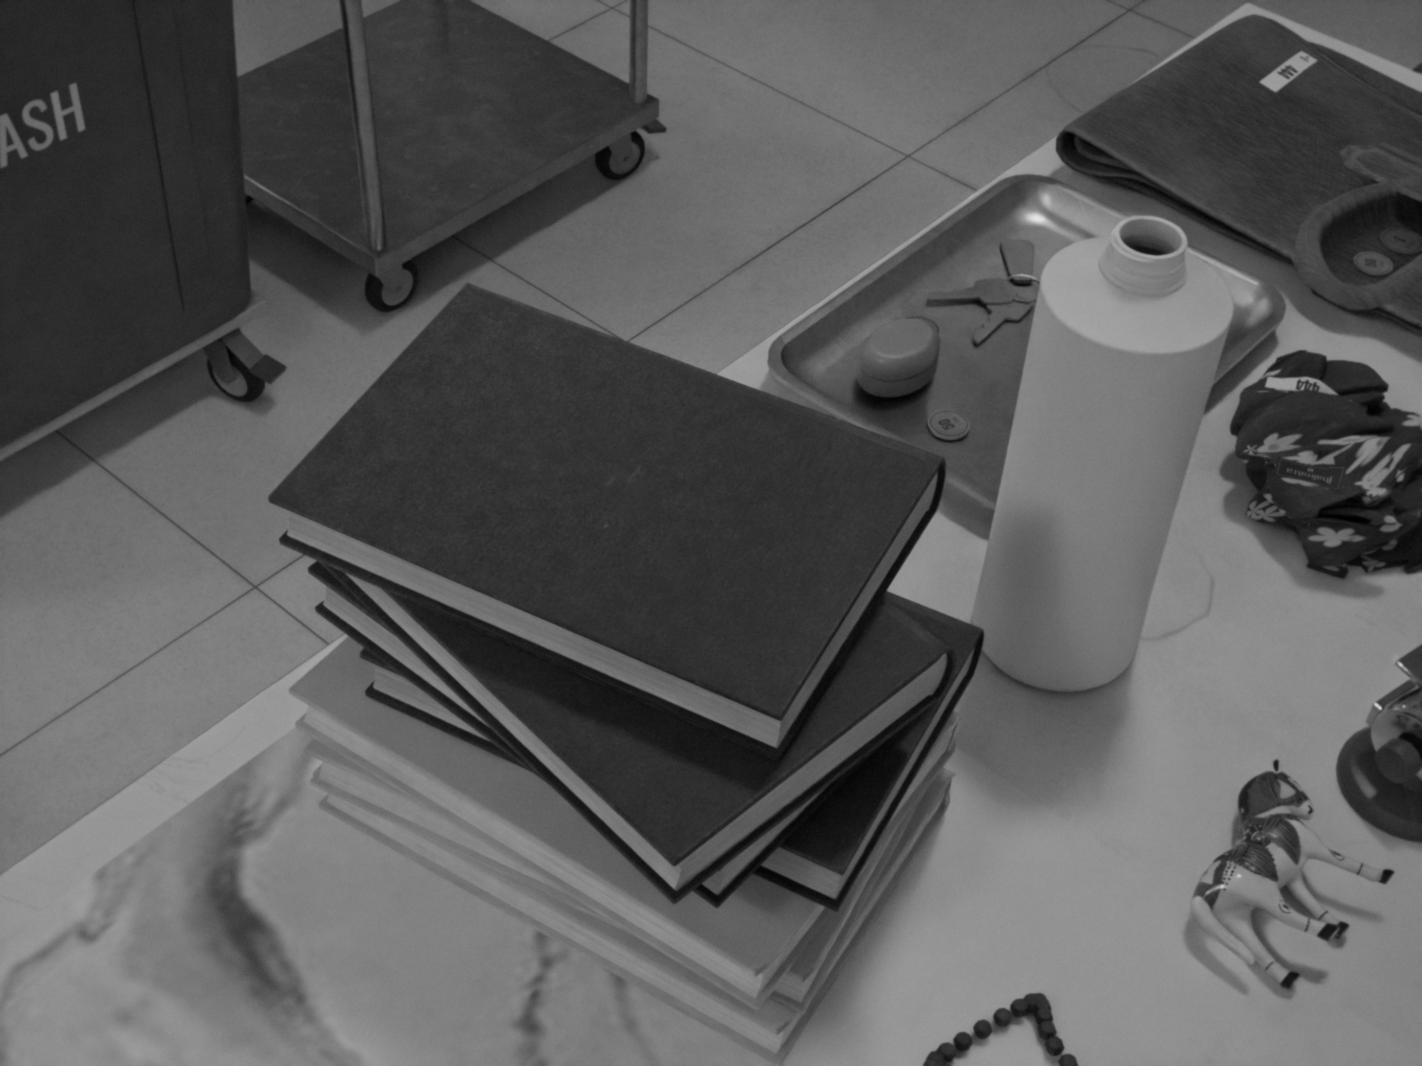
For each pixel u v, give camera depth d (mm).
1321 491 960
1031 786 876
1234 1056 779
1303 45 1312
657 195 2722
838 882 725
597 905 754
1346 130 1237
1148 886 838
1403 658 848
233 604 2124
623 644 673
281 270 2562
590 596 687
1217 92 1251
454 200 2445
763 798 673
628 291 2559
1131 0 3181
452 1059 764
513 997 785
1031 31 3095
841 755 701
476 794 762
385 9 2781
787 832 717
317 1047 766
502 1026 776
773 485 722
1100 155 1213
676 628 677
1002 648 911
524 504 717
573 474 727
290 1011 777
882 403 1061
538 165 2510
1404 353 1117
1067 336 777
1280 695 922
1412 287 1123
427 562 699
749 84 2945
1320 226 1158
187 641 2082
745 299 2557
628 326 2506
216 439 2317
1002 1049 777
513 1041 771
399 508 717
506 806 759
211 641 2083
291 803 851
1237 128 1229
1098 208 1173
